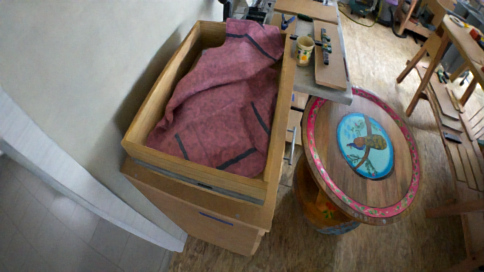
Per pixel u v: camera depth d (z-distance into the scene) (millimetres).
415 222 1163
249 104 538
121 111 512
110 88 454
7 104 208
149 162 448
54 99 305
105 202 480
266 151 495
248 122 529
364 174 721
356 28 2550
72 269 1058
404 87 1912
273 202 458
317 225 1002
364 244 1137
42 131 280
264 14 1163
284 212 1294
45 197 1326
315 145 798
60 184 343
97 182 443
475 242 739
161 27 605
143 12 503
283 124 572
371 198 668
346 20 2664
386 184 691
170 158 399
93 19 352
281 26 1064
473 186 929
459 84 1975
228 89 561
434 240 1069
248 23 642
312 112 880
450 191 1245
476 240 743
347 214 645
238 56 583
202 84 544
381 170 724
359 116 873
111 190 517
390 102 1788
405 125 827
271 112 552
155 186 483
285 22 1085
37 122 276
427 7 1259
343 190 694
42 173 297
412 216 1189
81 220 1248
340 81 813
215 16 1023
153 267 1116
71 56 323
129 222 602
